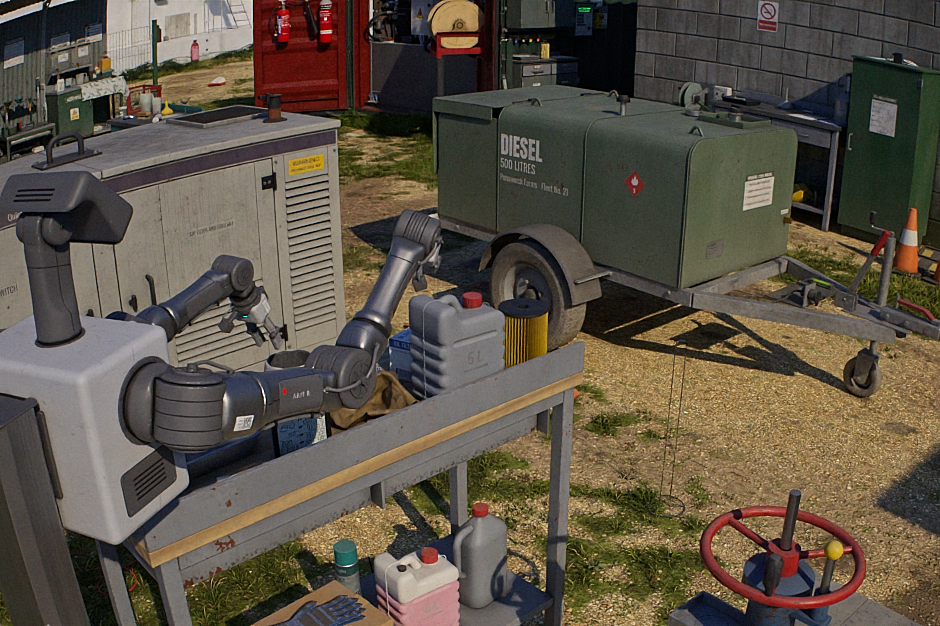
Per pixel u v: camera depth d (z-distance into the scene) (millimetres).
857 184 6568
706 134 3975
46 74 10209
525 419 2463
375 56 10615
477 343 2148
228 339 3520
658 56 7931
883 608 2948
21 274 2784
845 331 3936
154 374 1212
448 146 4894
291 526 2033
